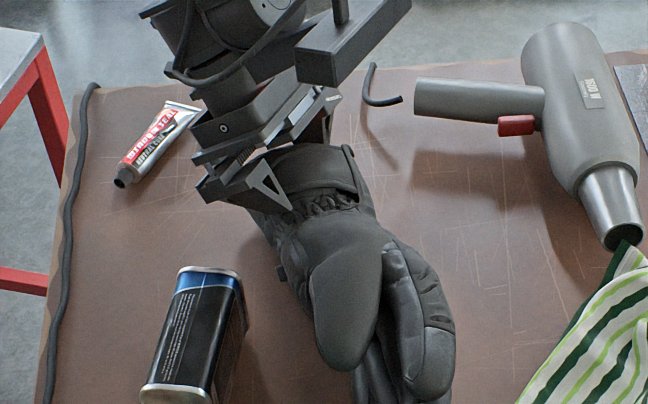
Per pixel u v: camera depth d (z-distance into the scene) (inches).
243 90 30.39
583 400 30.44
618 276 33.09
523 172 36.92
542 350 31.83
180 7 29.20
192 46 29.73
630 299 32.00
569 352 30.85
